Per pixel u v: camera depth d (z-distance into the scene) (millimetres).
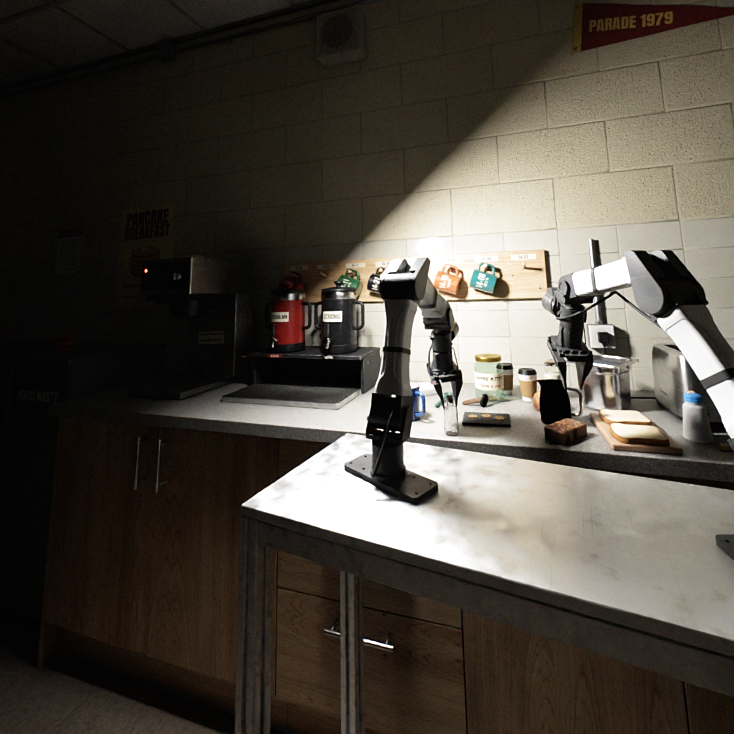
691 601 427
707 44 1496
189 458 1276
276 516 617
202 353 1792
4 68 2587
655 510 600
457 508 622
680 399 1075
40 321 2403
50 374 1684
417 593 513
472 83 1761
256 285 1967
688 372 1062
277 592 1129
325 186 1921
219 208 2100
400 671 1003
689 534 541
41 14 2106
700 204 1435
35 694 1264
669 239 1451
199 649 1179
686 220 1443
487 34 1769
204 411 1306
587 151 1577
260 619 620
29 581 1544
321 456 833
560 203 1583
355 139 1904
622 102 1561
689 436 953
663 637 404
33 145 2641
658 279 665
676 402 1092
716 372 580
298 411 1277
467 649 964
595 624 428
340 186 1896
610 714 864
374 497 662
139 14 2128
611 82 1583
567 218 1567
